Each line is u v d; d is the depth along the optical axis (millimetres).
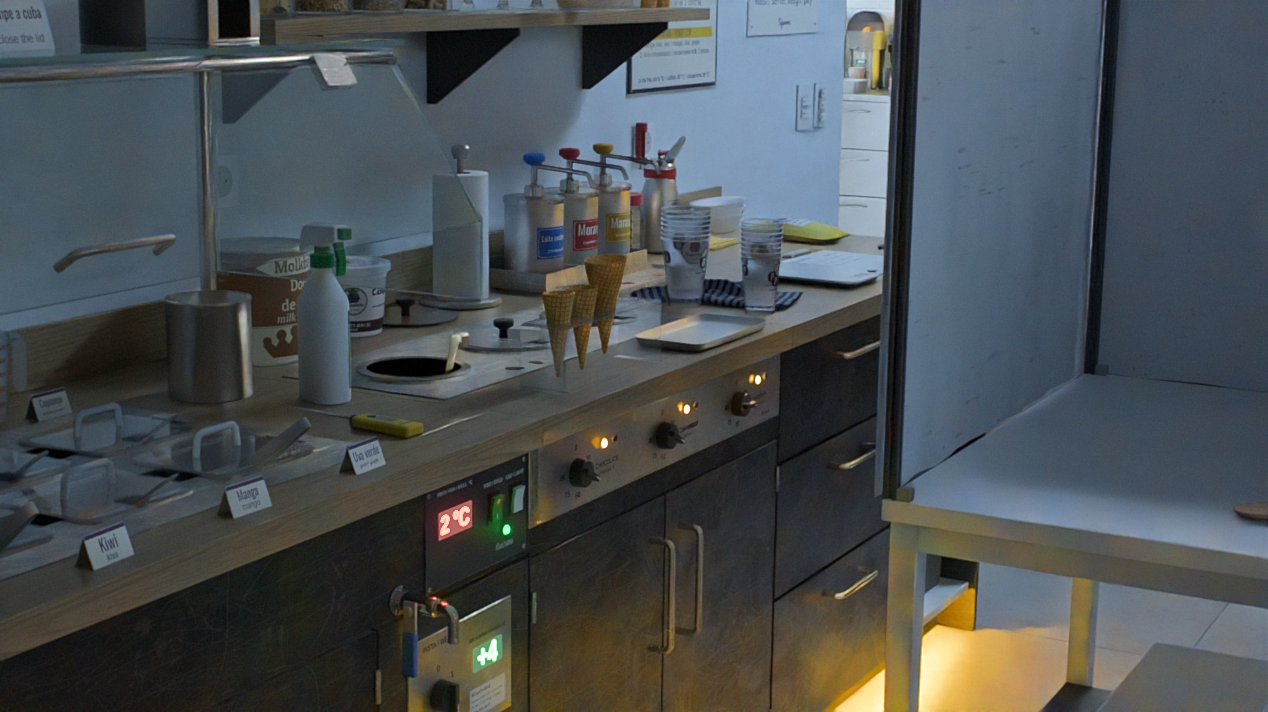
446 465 2431
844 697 4047
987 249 2922
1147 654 3076
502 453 2545
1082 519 2538
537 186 3635
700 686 3212
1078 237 3351
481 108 3708
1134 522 2527
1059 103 3177
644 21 3770
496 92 3747
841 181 9567
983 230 2899
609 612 2902
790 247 4261
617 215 3842
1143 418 3117
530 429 2601
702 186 4565
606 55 3984
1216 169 3313
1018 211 3039
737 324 3317
